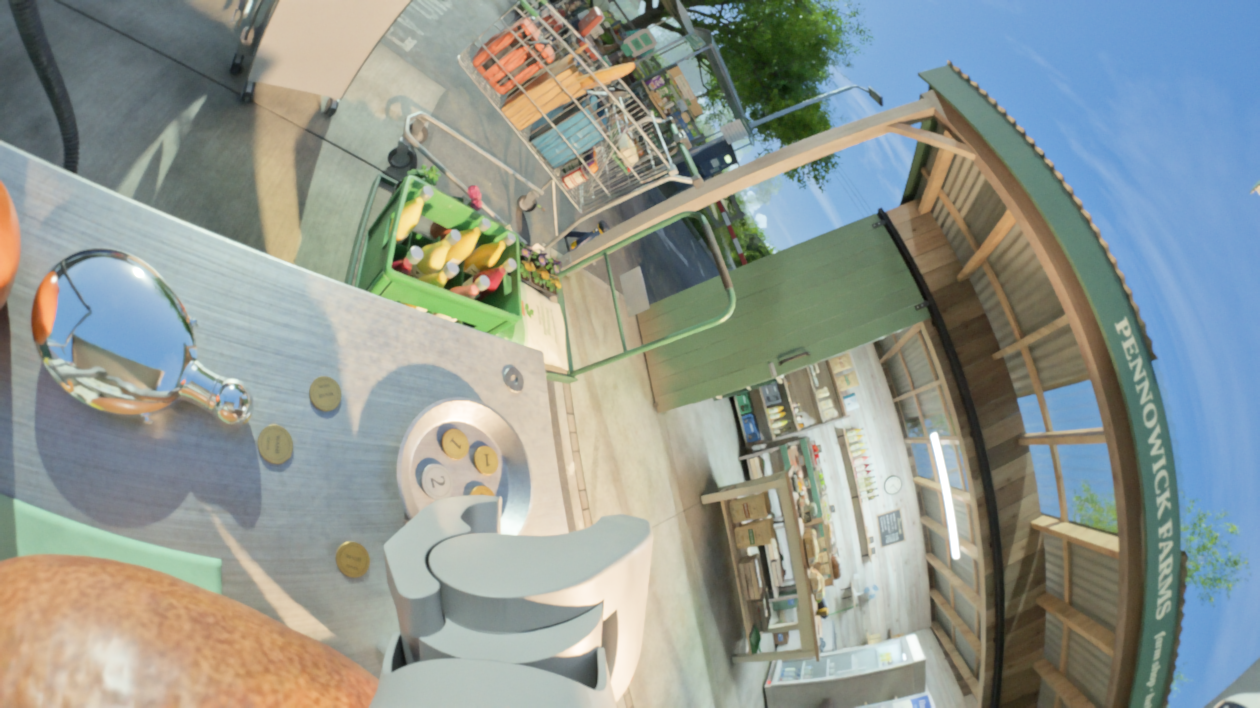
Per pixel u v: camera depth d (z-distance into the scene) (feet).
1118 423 1.423
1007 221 3.402
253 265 0.396
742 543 8.658
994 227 4.208
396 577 0.194
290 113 2.222
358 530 0.459
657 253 14.055
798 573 7.333
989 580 3.667
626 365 8.113
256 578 0.245
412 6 4.419
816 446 14.411
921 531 10.860
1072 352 2.729
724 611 7.987
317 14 1.444
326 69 2.141
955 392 5.342
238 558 0.233
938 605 9.138
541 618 0.226
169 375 0.192
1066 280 2.228
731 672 6.907
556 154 3.976
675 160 18.301
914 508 11.395
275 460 0.362
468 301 2.424
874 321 6.411
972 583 6.371
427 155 3.680
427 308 2.388
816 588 6.887
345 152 3.011
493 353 0.976
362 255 2.362
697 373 8.294
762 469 14.696
